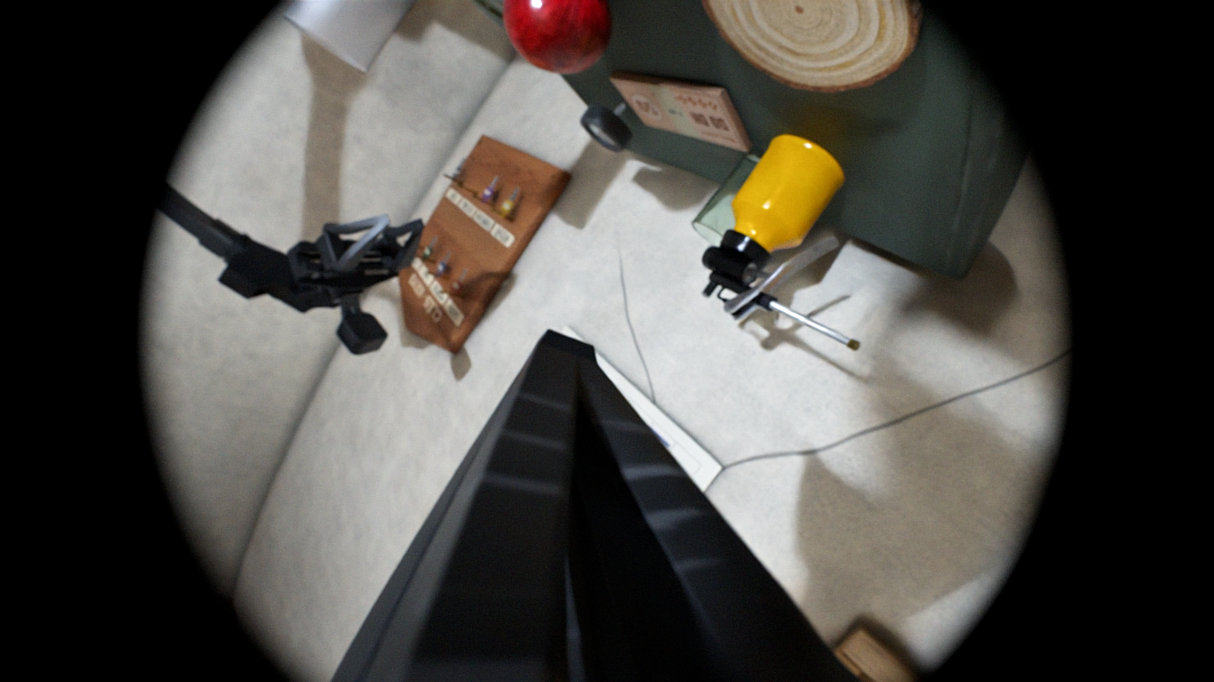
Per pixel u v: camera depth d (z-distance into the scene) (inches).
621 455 2.11
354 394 37.63
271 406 41.49
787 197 11.43
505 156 31.77
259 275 17.85
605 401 2.48
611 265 23.28
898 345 14.15
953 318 13.27
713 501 16.44
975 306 12.92
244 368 37.75
